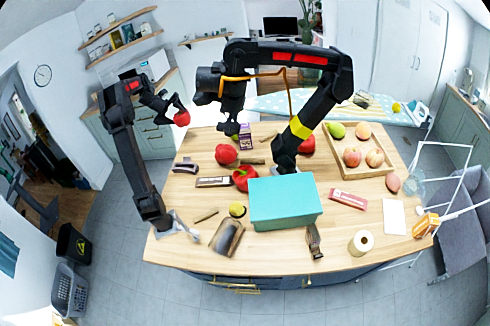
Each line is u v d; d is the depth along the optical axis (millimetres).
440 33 816
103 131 1814
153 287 1226
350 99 1001
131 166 452
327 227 515
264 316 1033
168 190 687
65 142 1418
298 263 463
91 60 1586
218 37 1437
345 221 515
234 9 1316
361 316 870
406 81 1539
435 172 1470
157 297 1168
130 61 1559
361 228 488
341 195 556
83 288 1108
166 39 1545
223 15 1368
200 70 371
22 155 1909
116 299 1128
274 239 520
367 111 909
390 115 872
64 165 2283
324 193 592
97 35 1190
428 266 902
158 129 1723
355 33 1306
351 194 551
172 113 1766
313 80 3011
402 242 419
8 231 548
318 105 430
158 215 527
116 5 1107
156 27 1421
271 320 1006
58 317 694
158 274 1303
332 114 913
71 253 1113
